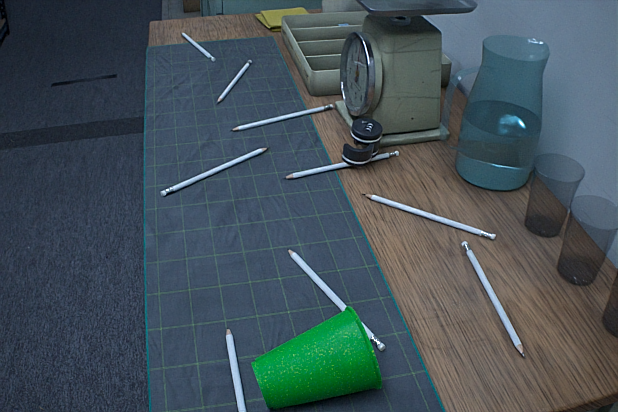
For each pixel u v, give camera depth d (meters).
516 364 0.616
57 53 3.213
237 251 0.751
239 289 0.697
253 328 0.650
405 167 0.916
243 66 1.199
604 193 0.779
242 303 0.679
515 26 0.945
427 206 0.838
